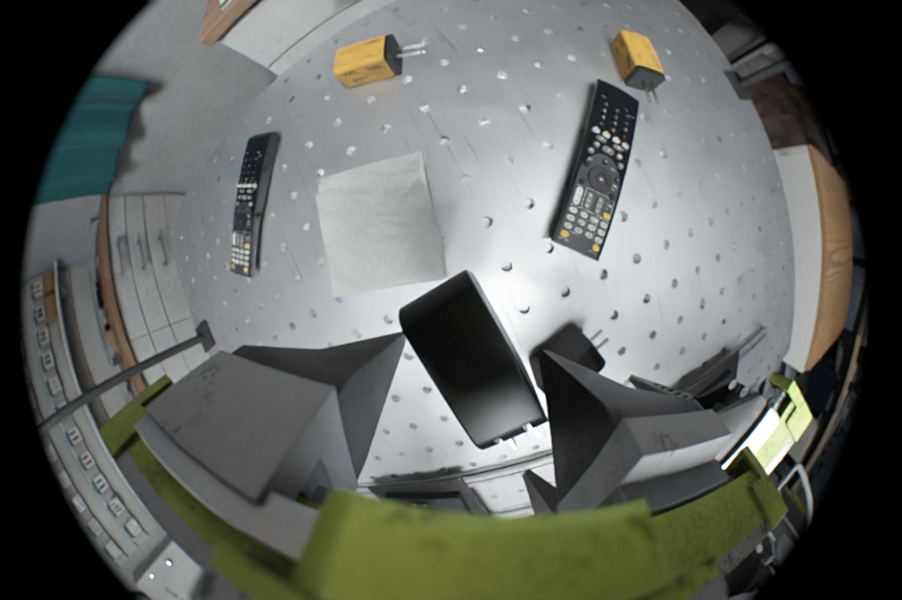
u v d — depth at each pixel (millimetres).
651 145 192
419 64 212
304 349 64
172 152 472
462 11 176
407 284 279
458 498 318
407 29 195
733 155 152
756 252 179
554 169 227
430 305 85
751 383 224
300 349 64
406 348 307
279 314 330
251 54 185
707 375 222
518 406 83
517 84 204
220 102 471
